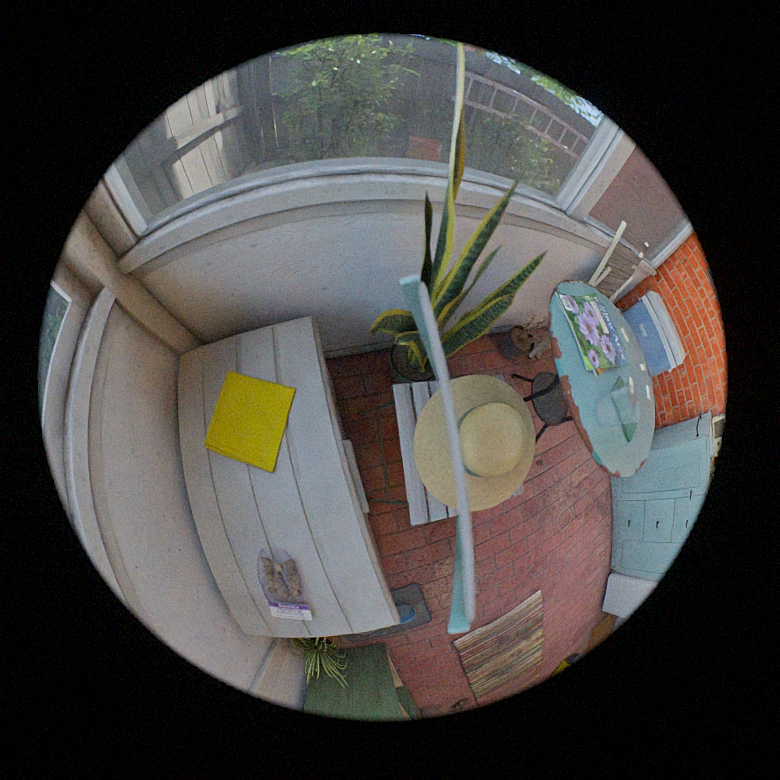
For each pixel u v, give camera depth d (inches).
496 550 33.26
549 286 32.88
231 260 16.83
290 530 15.59
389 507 35.17
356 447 38.07
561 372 14.78
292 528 15.68
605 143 6.21
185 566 11.69
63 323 4.46
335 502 16.92
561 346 15.35
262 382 19.32
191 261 14.71
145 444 13.32
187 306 19.46
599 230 19.12
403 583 30.29
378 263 23.10
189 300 18.84
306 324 21.88
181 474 17.62
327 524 16.19
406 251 22.12
